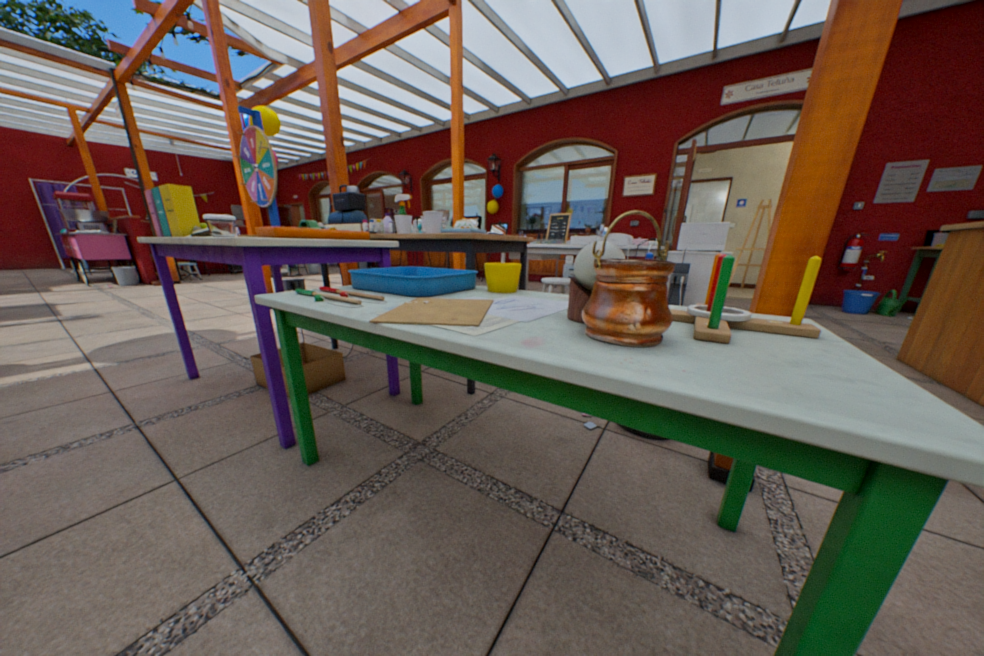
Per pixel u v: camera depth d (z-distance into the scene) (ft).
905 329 9.961
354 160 28.886
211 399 4.813
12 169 23.039
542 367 1.364
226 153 30.296
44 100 17.358
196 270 20.170
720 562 2.433
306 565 2.356
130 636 1.918
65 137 24.680
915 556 2.508
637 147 16.595
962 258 5.922
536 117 19.077
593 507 2.928
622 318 1.508
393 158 26.205
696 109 14.939
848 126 2.258
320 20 6.603
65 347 6.996
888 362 6.941
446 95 18.405
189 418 4.286
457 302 2.578
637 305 1.500
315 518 2.763
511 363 1.450
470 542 2.561
